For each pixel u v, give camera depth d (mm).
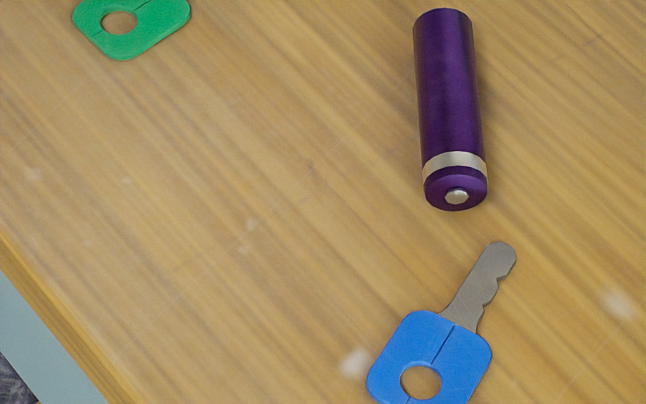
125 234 395
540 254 397
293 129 414
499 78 427
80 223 396
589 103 424
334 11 437
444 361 377
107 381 382
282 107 418
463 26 418
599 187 409
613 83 428
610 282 394
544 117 420
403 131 416
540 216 403
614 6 442
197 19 433
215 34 430
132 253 392
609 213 405
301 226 398
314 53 428
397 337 380
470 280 390
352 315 385
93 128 412
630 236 401
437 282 391
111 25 431
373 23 435
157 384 373
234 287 388
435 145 397
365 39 432
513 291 391
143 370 375
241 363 377
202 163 407
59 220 396
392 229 399
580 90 426
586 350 383
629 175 411
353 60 428
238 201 402
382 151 412
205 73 423
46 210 397
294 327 383
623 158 414
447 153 394
